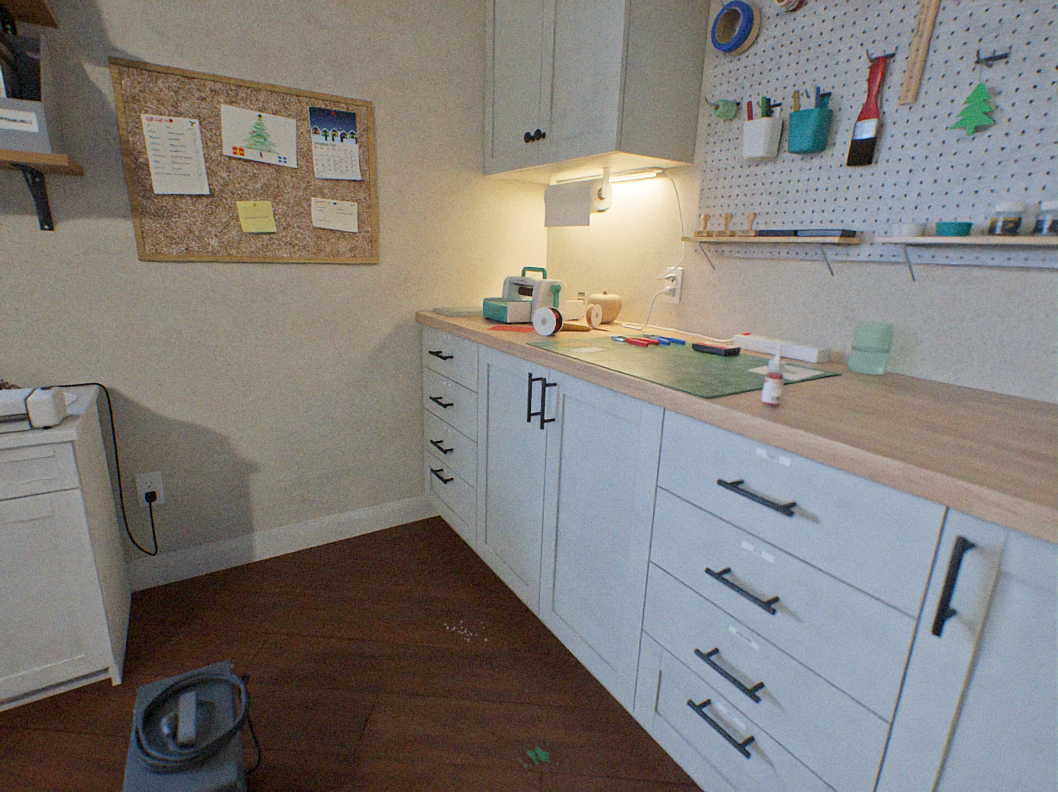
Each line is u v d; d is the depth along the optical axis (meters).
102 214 1.529
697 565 1.037
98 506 1.422
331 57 1.743
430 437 2.158
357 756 1.240
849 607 0.795
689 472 1.028
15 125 1.212
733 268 1.577
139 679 1.434
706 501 1.001
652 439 1.102
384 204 1.941
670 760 1.255
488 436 1.742
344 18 1.738
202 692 1.035
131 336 1.631
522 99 1.846
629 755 1.264
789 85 1.352
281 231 1.772
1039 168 0.983
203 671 1.051
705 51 1.575
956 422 0.873
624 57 1.432
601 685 1.465
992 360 1.092
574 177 2.041
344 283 1.930
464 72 1.985
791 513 0.813
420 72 1.902
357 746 1.264
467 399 1.827
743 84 1.457
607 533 1.274
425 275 2.087
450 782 1.186
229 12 1.576
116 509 1.715
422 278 2.083
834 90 1.264
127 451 1.694
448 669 1.503
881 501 0.741
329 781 1.180
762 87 1.413
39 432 1.191
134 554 1.772
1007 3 0.995
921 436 0.797
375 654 1.548
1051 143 0.966
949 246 1.110
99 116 1.477
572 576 1.420
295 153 1.740
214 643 1.570
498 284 2.269
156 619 1.660
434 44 1.905
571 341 1.503
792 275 1.428
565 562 1.441
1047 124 0.968
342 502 2.121
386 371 2.092
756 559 0.922
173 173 1.584
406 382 2.148
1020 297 1.045
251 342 1.812
